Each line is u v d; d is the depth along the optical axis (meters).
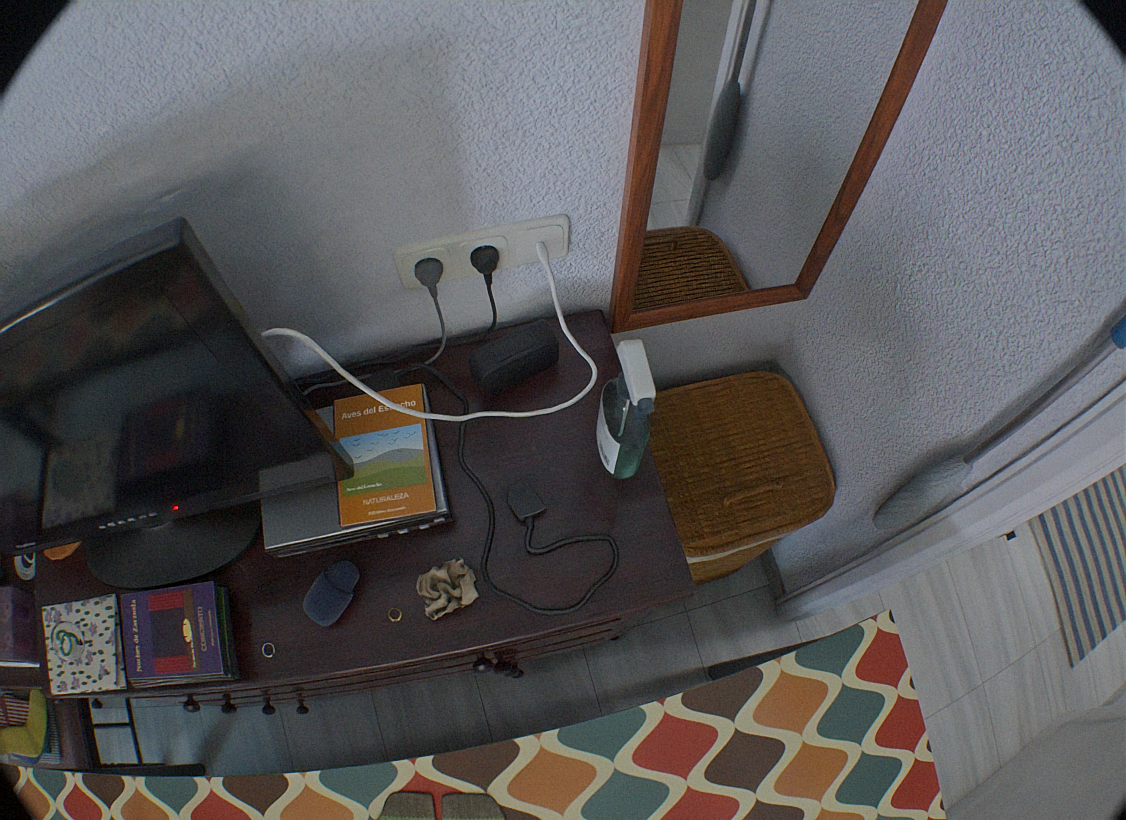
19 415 0.403
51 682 0.648
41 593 0.713
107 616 0.705
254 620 0.740
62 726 0.926
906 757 0.626
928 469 0.819
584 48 0.540
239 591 0.756
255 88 0.460
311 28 0.425
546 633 0.758
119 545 0.746
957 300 0.718
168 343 0.419
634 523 0.821
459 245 0.766
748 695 0.671
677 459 1.148
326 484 0.784
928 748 0.629
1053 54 0.384
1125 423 0.441
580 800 0.615
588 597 0.771
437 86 0.540
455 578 0.779
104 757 1.274
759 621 1.593
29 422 0.419
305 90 0.488
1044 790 1.014
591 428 0.879
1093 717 1.177
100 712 1.342
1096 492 1.757
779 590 1.571
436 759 0.630
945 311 0.751
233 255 0.653
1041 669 1.486
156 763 1.263
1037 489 0.609
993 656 1.521
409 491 0.770
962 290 0.702
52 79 0.317
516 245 0.794
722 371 1.348
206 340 0.436
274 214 0.622
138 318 0.379
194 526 0.769
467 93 0.559
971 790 1.329
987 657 1.521
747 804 0.611
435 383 0.903
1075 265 0.482
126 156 0.453
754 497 1.120
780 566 1.567
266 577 0.767
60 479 0.528
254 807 0.577
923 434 0.871
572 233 0.816
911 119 0.681
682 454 1.159
